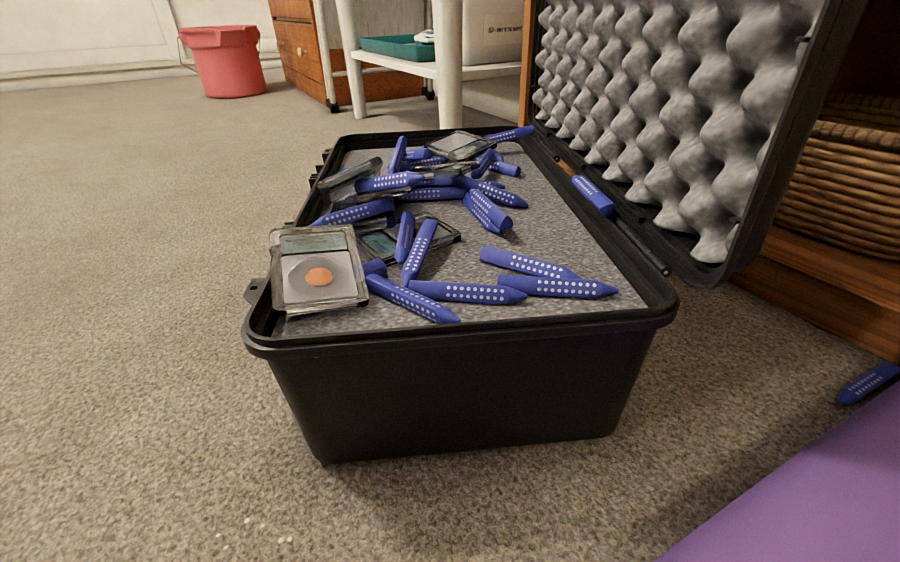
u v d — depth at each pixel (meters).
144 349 0.487
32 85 2.248
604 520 0.313
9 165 1.109
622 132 0.387
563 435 0.353
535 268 0.344
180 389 0.434
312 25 1.470
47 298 0.582
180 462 0.364
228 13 2.508
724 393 0.408
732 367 0.436
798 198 0.494
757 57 0.236
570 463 0.352
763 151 0.232
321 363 0.279
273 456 0.366
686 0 0.289
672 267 0.309
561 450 0.362
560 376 0.308
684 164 0.298
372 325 0.304
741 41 0.236
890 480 0.270
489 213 0.410
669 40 0.321
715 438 0.368
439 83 0.865
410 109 1.537
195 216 0.798
